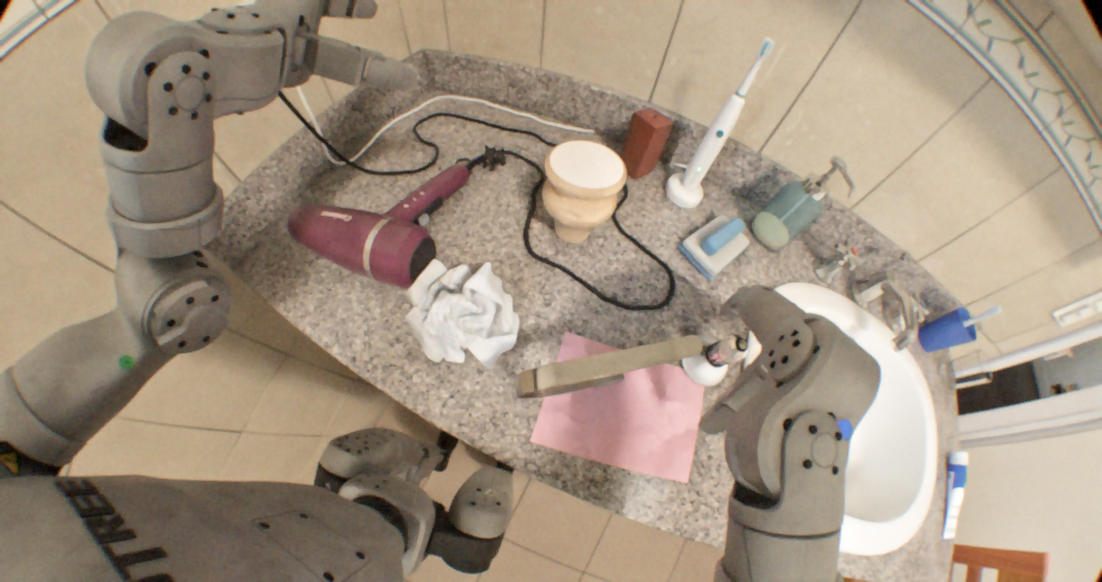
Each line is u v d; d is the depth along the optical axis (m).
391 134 0.466
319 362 0.616
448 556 0.319
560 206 0.310
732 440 0.134
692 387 0.315
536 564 0.849
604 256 0.380
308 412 0.626
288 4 0.110
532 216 0.399
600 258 0.378
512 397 0.300
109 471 0.174
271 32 0.095
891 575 0.202
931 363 0.351
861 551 0.218
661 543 0.894
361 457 0.384
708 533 0.248
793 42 0.241
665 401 0.307
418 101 0.517
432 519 0.319
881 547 0.216
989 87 0.116
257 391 0.455
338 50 0.143
